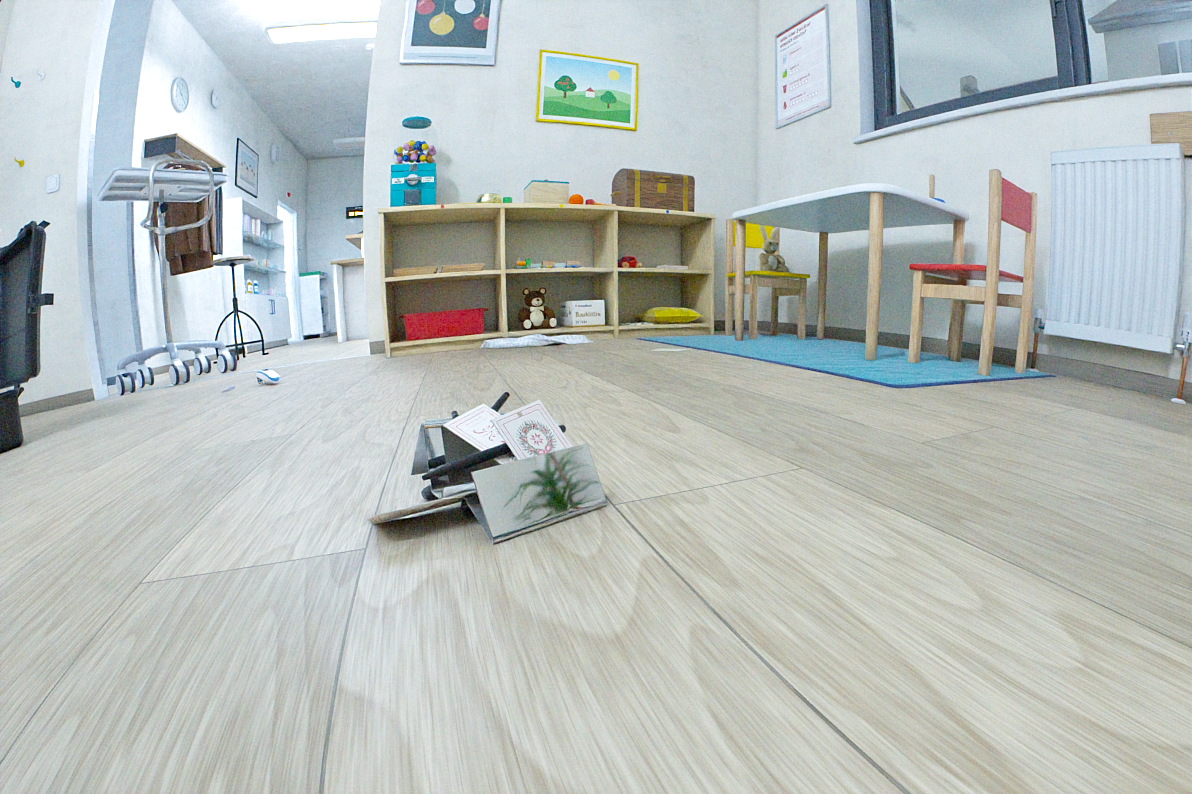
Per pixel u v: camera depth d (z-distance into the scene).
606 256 2.112
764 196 2.590
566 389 0.860
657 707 0.176
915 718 0.165
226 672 0.150
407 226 1.814
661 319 2.282
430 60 1.595
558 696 0.178
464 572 0.264
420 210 1.573
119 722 0.101
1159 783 0.110
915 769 0.141
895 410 0.718
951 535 0.317
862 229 1.870
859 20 1.726
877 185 1.202
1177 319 0.976
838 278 2.220
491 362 1.324
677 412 0.678
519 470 0.323
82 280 1.031
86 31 0.620
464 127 1.800
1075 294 1.201
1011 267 1.458
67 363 1.052
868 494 0.392
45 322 0.938
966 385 1.006
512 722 0.161
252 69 2.744
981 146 1.430
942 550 0.297
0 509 0.225
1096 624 0.206
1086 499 0.371
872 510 0.361
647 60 2.098
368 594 0.231
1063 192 1.154
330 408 0.737
